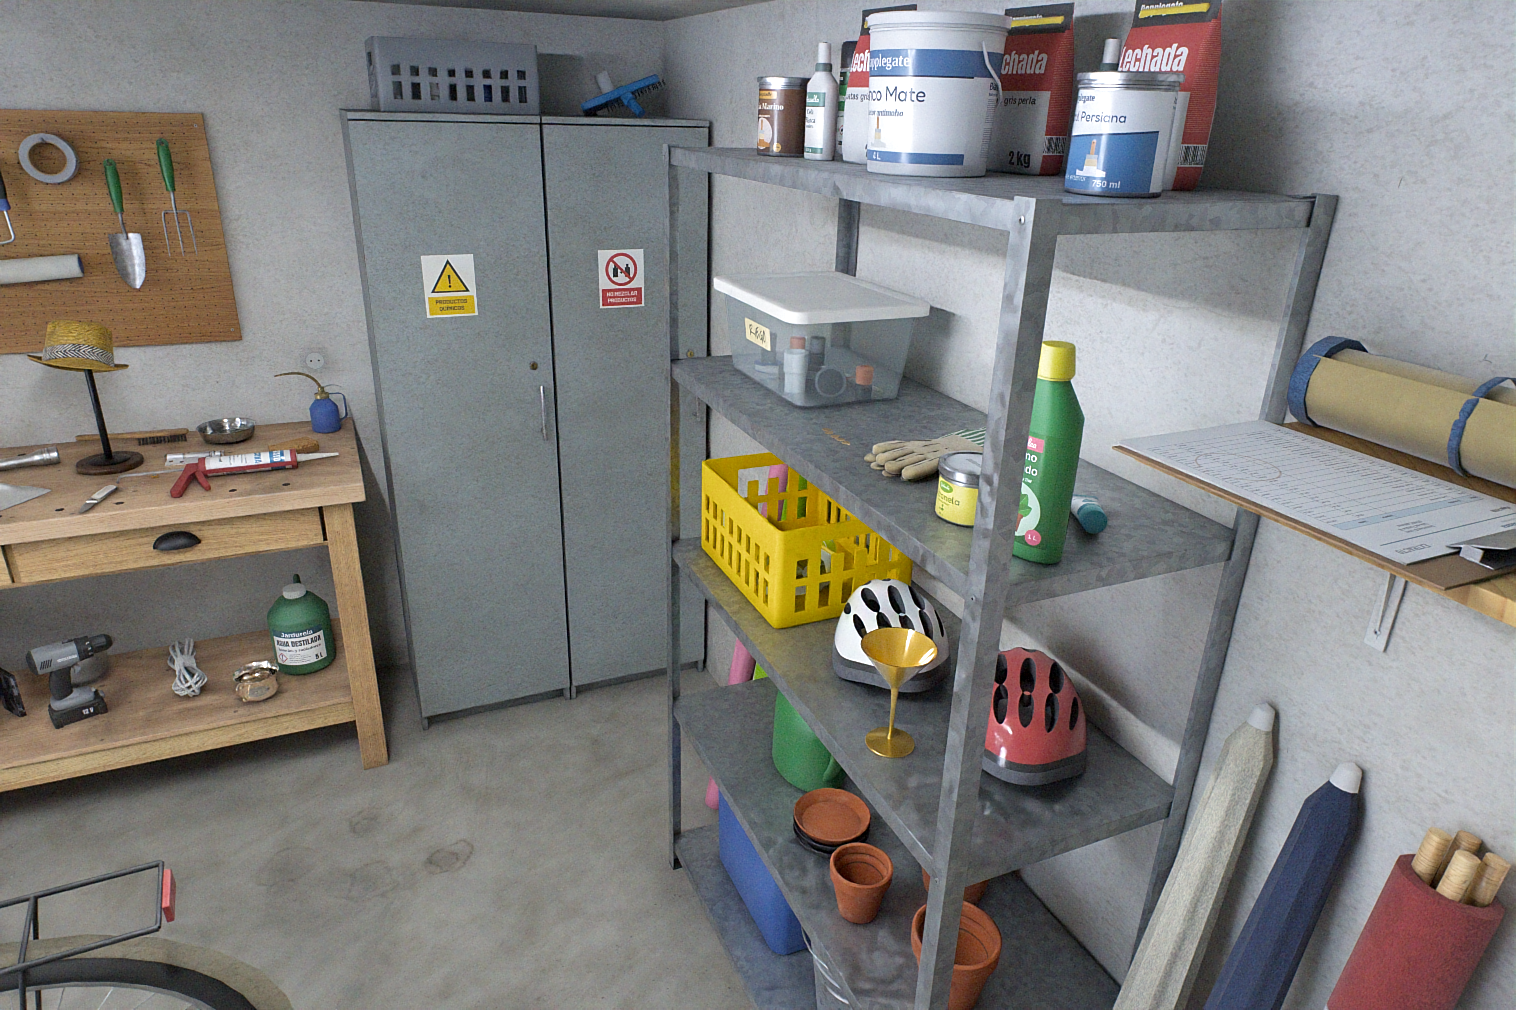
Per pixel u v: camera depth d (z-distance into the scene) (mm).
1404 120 1004
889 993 1556
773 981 2063
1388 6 1003
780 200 2359
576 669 3111
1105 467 1465
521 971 2175
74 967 1388
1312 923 1176
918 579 2002
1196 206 1002
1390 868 1127
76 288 2550
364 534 3119
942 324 1805
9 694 2571
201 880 2397
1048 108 1296
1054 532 1122
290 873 2427
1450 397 888
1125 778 1427
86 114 2429
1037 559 1138
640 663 3204
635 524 3009
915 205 1103
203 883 2388
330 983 2131
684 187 2691
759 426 1599
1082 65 1402
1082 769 1423
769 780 2038
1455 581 692
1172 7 1118
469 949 2227
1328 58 1069
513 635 2975
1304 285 1104
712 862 2381
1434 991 1000
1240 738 1243
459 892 2385
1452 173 968
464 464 2719
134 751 2538
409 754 2877
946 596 1914
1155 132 992
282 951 2207
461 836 2566
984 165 1270
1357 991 1050
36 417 2636
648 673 3290
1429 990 1001
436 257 2492
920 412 1699
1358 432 980
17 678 2755
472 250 2522
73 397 2655
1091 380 1468
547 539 2905
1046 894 1741
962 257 1722
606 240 2655
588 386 2785
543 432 2736
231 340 2762
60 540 2279
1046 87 1289
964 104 1202
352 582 2590
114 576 2860
